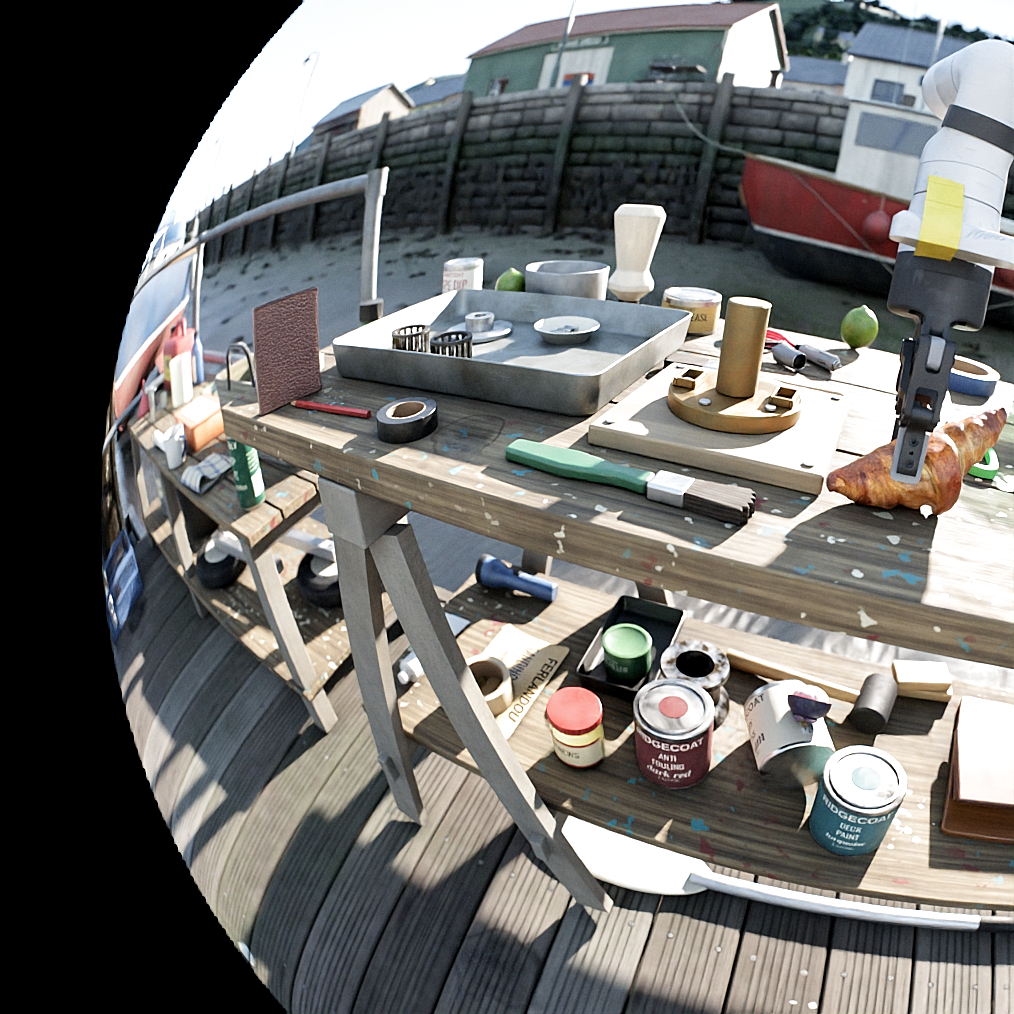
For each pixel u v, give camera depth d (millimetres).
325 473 403
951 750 955
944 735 983
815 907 885
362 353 490
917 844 783
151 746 384
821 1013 722
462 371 497
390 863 700
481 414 494
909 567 418
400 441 418
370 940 540
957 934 891
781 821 781
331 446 390
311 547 1011
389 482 395
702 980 736
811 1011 722
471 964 611
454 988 554
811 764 812
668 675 859
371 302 847
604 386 527
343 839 684
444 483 388
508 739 773
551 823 680
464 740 595
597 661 961
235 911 317
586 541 393
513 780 615
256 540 617
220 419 775
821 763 817
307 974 365
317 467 402
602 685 893
